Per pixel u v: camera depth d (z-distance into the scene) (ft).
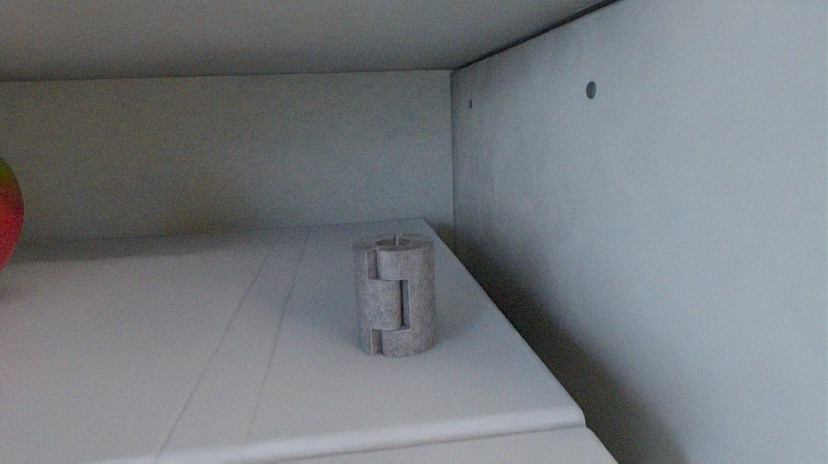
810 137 0.359
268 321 0.734
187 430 0.479
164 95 1.444
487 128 1.167
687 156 0.490
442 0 0.596
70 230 1.487
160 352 0.647
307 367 0.593
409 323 0.602
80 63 1.039
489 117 1.145
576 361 0.771
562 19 0.751
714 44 0.445
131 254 1.152
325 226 1.373
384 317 0.598
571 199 0.751
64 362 0.630
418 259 0.589
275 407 0.512
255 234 1.308
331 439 0.462
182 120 1.464
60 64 1.042
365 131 1.539
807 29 0.356
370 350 0.617
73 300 0.857
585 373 0.743
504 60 1.014
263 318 0.745
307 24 0.712
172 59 1.032
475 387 0.535
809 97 0.358
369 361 0.602
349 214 1.586
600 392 0.701
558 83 0.769
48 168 1.444
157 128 1.460
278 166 1.527
